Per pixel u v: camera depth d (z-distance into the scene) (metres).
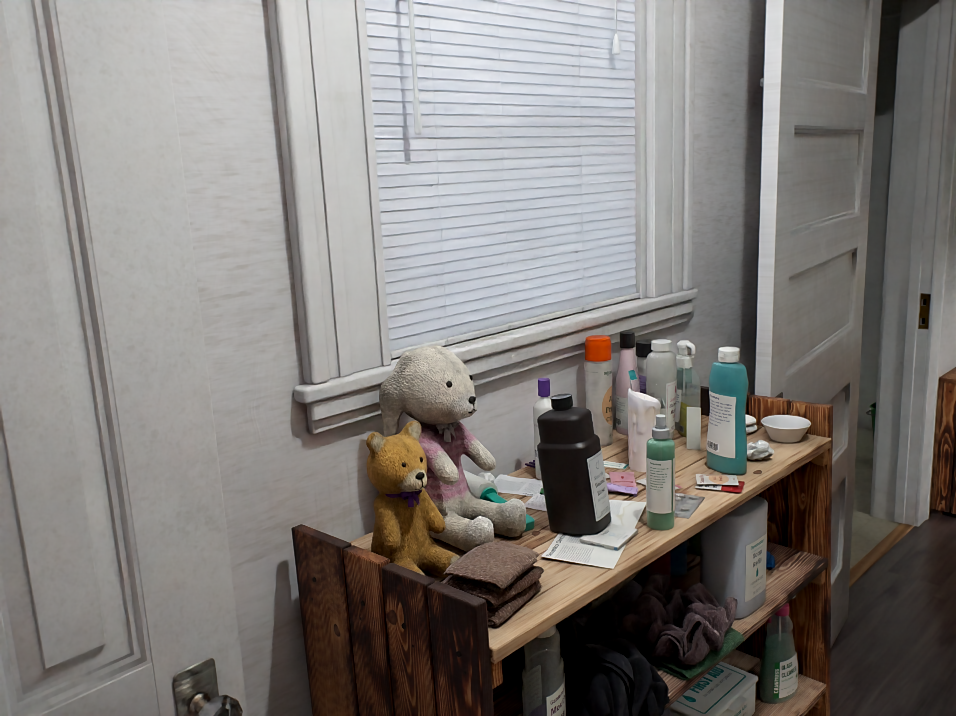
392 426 1.275
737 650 1.909
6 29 0.783
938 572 3.123
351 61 1.217
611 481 1.485
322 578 1.188
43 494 0.855
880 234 4.507
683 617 1.409
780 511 1.772
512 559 1.078
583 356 1.733
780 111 1.771
